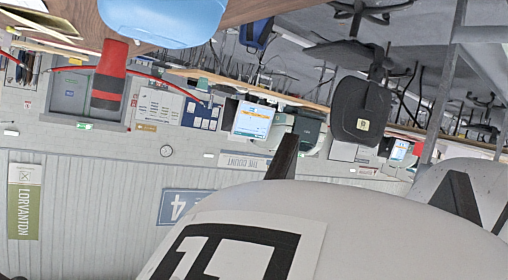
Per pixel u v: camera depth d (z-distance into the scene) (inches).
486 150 60.90
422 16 64.83
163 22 7.15
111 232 305.79
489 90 109.75
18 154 237.85
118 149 289.70
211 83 81.33
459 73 100.77
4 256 244.80
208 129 341.04
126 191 305.64
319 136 103.67
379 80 54.30
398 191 648.17
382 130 58.63
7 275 247.69
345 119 54.11
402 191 657.16
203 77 68.66
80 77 259.47
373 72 53.38
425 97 170.69
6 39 35.23
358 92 54.05
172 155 324.22
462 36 23.12
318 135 102.63
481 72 30.84
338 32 94.87
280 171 2.33
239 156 374.98
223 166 365.11
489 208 5.10
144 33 7.88
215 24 8.09
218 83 84.54
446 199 2.30
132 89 283.90
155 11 6.86
